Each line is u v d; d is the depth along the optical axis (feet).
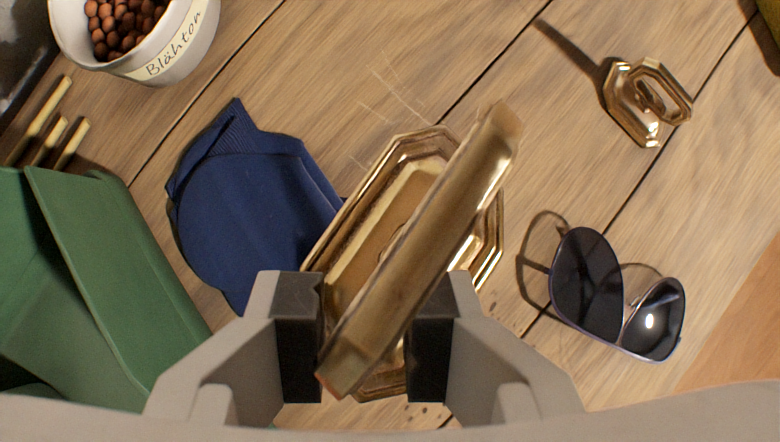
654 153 1.033
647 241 1.028
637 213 1.030
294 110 1.041
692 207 1.029
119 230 0.868
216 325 1.033
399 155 0.403
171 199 1.036
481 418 0.255
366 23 1.044
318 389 0.284
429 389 0.286
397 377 0.383
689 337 1.022
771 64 1.035
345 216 0.397
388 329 0.216
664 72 0.839
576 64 1.039
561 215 1.032
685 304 0.987
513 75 1.039
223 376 0.226
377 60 1.042
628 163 1.033
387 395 0.383
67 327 1.022
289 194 0.995
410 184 0.390
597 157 1.034
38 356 1.021
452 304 0.277
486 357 0.243
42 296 1.025
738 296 3.811
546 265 1.030
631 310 1.019
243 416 0.247
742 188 1.029
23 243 0.854
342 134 1.039
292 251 0.997
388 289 0.218
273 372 0.269
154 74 0.914
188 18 0.860
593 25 1.041
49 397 0.964
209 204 1.007
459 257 0.385
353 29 1.044
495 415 0.210
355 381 0.226
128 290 0.775
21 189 0.743
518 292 1.029
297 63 1.044
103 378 1.019
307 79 1.043
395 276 0.219
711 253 1.026
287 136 1.025
